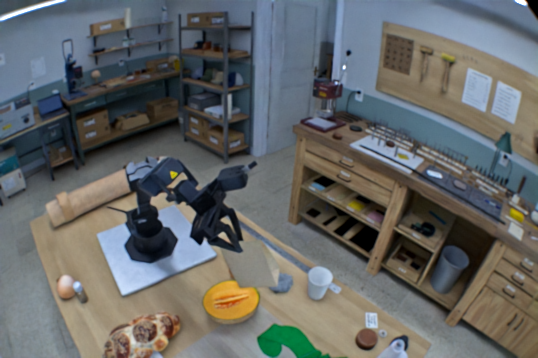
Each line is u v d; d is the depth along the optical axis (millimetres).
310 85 3795
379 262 2183
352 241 2372
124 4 3365
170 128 4530
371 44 2103
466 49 1515
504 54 1304
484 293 1543
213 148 3693
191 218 1342
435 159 1777
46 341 1677
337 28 2236
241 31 3050
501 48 1300
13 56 2651
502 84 1417
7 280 2049
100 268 1087
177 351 842
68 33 3058
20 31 2530
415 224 1995
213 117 3480
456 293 1904
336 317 949
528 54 1143
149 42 3777
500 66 1366
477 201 1526
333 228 2500
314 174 2569
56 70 3229
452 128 1912
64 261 1100
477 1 1244
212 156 3772
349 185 2138
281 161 3700
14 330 1685
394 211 1922
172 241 1186
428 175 1735
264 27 2845
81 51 3345
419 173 1719
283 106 3605
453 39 1566
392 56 2004
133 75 3823
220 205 624
